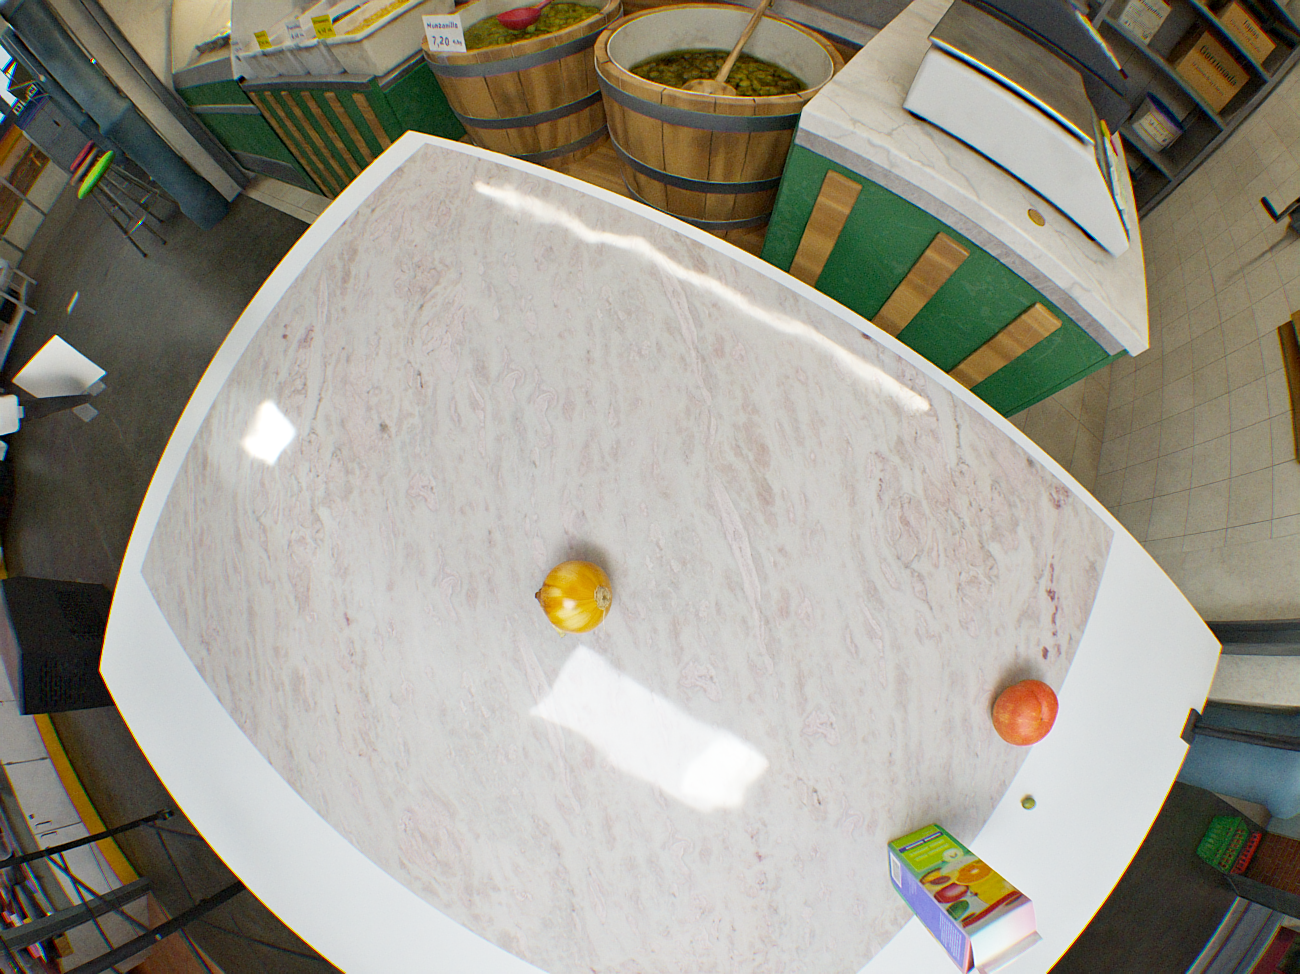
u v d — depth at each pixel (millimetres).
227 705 434
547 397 515
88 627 851
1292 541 337
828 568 474
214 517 490
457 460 502
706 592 471
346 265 567
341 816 409
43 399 153
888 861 396
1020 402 564
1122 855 352
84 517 1199
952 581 468
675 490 493
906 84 392
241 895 866
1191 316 836
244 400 526
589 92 708
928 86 317
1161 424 924
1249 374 552
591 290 543
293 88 667
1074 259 338
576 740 440
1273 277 425
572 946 378
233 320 1366
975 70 275
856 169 412
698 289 542
